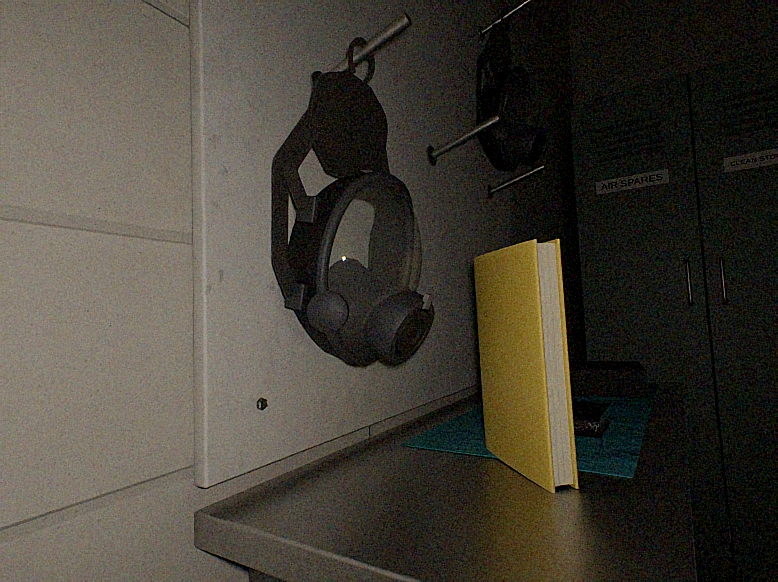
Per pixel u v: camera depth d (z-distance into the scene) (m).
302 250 0.439
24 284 0.298
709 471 1.537
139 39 0.377
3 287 0.289
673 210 1.620
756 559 1.465
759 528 1.464
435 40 0.835
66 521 0.309
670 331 1.611
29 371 0.297
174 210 0.391
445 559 0.290
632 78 2.104
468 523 0.338
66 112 0.327
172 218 0.389
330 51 0.563
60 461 0.308
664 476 0.420
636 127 1.694
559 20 2.064
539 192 1.520
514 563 0.282
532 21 1.604
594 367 0.852
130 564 0.342
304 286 0.430
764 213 1.485
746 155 1.516
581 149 1.795
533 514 0.350
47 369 0.306
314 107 0.454
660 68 2.045
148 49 0.383
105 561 0.328
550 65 1.823
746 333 1.498
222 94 0.419
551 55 1.854
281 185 0.432
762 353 1.474
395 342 0.437
